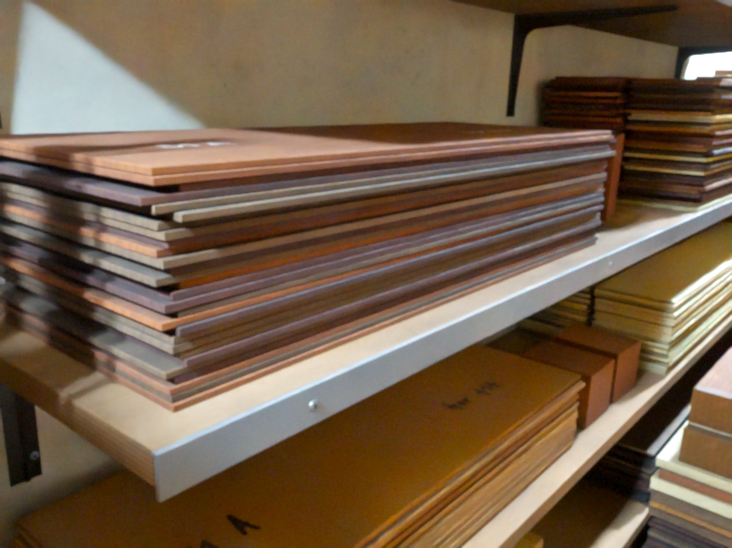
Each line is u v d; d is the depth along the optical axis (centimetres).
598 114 103.5
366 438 63.7
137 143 41.7
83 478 59.5
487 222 55.0
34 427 54.9
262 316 37.4
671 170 100.2
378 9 77.3
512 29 101.0
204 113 61.8
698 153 98.1
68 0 50.8
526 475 71.9
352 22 74.5
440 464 59.7
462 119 95.3
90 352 38.4
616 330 105.9
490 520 66.9
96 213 34.8
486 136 58.0
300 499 54.1
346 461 59.7
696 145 97.0
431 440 63.7
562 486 74.0
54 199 37.6
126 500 53.4
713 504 87.6
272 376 38.4
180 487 31.5
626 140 103.2
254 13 64.1
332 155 39.3
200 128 61.8
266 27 65.5
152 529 50.1
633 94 100.5
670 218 92.0
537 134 62.7
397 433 64.8
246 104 65.3
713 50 157.2
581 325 102.1
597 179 71.1
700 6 87.9
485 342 113.9
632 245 75.6
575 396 79.2
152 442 31.0
